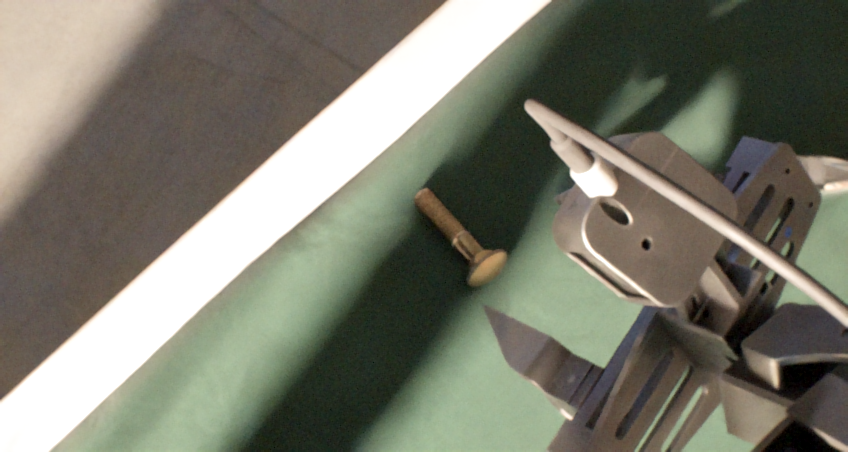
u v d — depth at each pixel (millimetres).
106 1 1594
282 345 646
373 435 630
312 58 1560
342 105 699
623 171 446
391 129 693
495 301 655
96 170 1506
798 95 698
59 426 633
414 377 640
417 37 714
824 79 702
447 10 721
